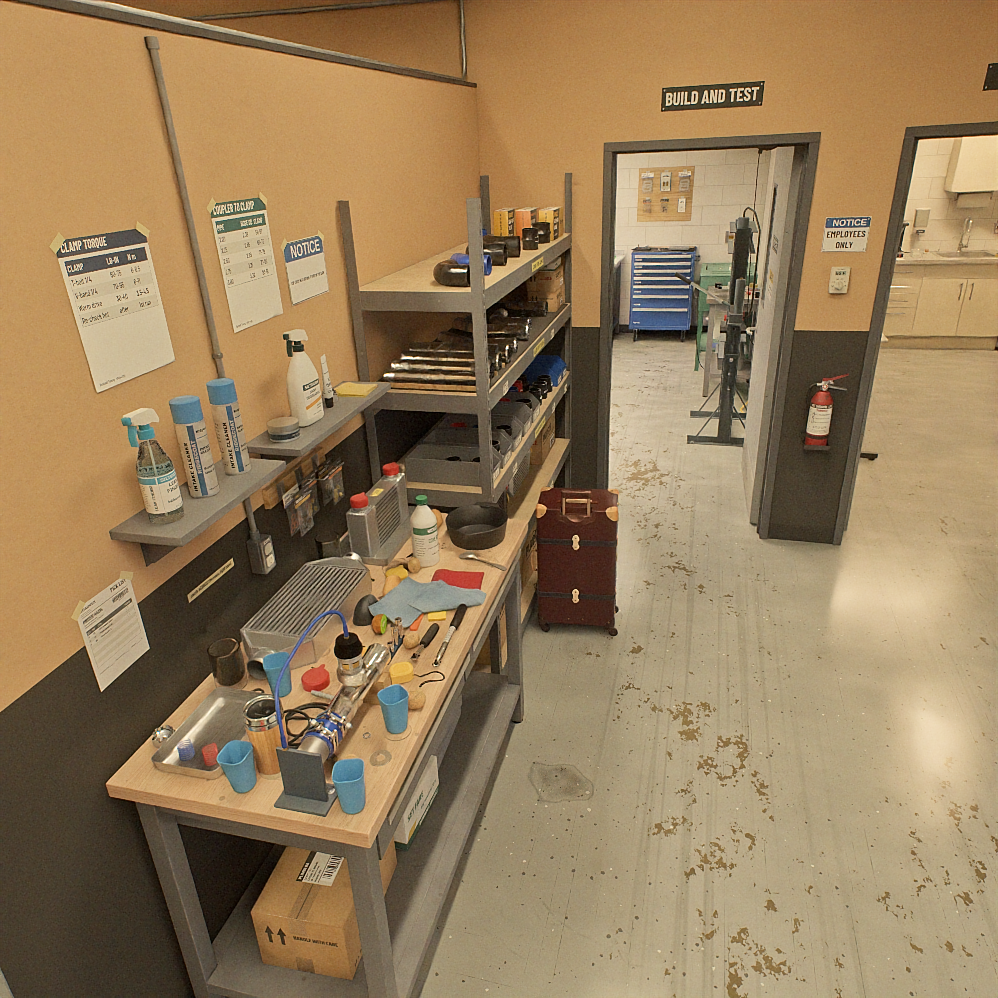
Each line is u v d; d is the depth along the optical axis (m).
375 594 2.358
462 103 3.662
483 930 2.307
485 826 2.650
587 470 4.558
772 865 2.473
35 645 1.504
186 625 1.944
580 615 3.587
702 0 3.450
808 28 3.394
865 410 4.153
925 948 2.219
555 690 3.285
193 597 1.958
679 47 3.545
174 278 1.804
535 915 2.344
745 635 3.595
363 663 1.805
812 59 3.436
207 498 1.797
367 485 2.936
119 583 1.704
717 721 3.078
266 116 2.117
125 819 1.790
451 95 3.509
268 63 2.110
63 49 1.471
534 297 3.918
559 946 2.253
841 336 3.882
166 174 1.756
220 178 1.943
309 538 2.525
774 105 3.543
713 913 2.330
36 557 1.490
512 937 2.283
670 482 5.213
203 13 4.035
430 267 3.073
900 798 2.702
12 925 1.514
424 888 2.216
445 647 2.067
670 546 4.399
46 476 1.497
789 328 3.917
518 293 4.011
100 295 1.591
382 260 2.915
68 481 1.549
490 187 4.019
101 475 1.631
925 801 2.688
